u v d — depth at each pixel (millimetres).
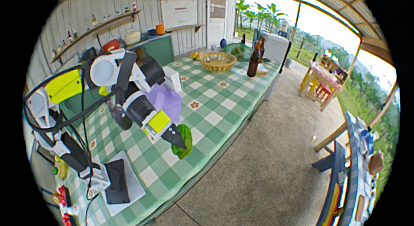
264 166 993
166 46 1636
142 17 1284
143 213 209
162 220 601
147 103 193
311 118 1429
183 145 200
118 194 212
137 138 395
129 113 176
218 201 779
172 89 550
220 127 447
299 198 673
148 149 368
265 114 1478
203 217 668
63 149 59
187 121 464
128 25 1185
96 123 424
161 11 1470
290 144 1143
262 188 836
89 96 912
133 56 127
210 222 634
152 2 1183
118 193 214
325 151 988
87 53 668
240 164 1025
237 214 682
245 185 875
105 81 110
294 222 490
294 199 683
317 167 837
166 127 176
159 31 1398
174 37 2155
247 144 1177
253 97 577
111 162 286
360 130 358
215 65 659
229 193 830
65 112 558
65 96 55
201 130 436
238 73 752
